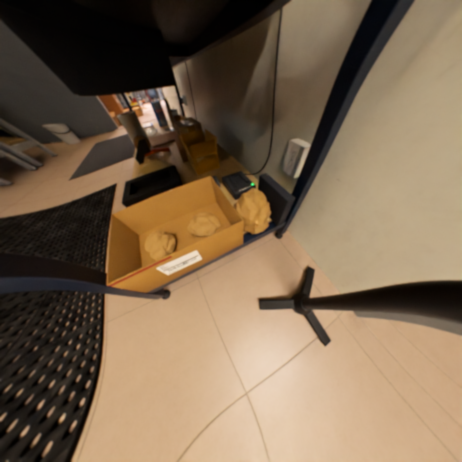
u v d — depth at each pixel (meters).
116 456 0.294
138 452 0.294
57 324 0.435
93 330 0.427
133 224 0.431
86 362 0.374
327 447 0.293
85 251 0.635
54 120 1.763
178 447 0.293
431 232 0.212
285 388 0.353
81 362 0.379
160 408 0.326
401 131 0.197
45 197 0.965
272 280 0.576
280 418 0.315
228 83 0.590
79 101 1.743
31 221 0.775
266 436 0.299
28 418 0.330
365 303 0.194
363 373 0.364
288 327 0.466
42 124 1.748
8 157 1.171
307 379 0.364
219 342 0.440
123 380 0.358
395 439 0.306
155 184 0.643
